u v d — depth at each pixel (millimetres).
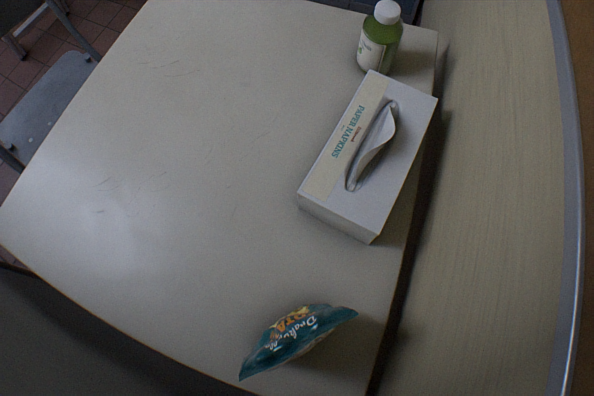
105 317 364
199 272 423
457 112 520
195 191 507
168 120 590
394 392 279
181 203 493
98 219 464
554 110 230
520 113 291
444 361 222
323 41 710
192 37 716
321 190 442
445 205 422
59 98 921
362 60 638
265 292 408
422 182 603
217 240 457
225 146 561
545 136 231
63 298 482
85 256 422
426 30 726
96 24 1722
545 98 251
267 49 697
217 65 670
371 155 452
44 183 493
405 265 496
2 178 1138
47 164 517
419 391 230
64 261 411
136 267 420
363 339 361
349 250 448
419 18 1613
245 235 464
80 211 469
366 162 452
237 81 647
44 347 253
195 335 362
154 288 402
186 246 448
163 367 397
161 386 317
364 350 350
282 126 586
